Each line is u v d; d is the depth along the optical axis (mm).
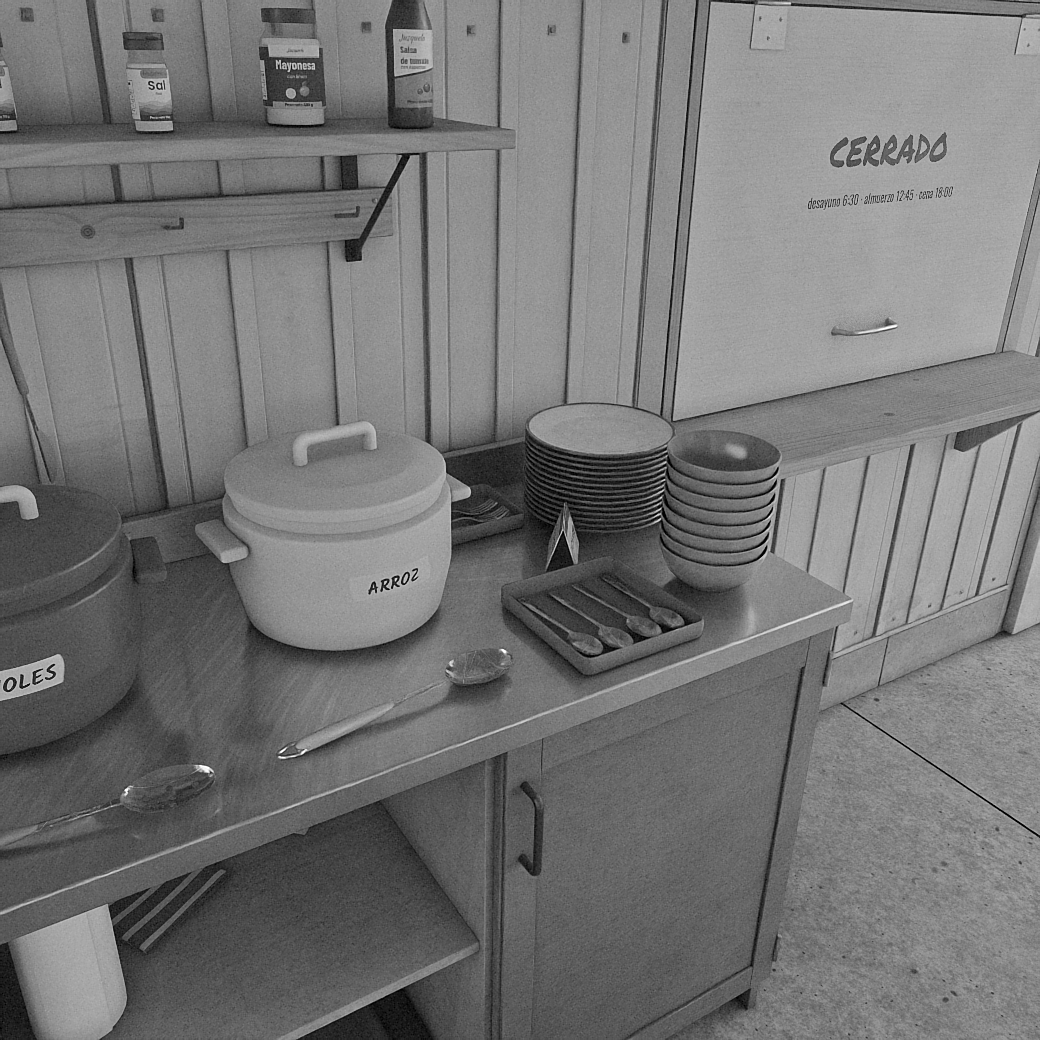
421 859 1515
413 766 1113
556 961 1438
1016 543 2935
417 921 1408
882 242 2123
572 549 1515
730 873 1602
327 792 1062
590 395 1863
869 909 2086
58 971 1164
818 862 2203
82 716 1119
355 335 1565
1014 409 2148
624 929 1501
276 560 1219
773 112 1833
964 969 1955
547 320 1747
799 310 2066
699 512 1373
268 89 1243
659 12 1633
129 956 1344
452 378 1689
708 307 1929
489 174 1582
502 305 1678
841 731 2626
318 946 1366
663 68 1674
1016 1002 1890
